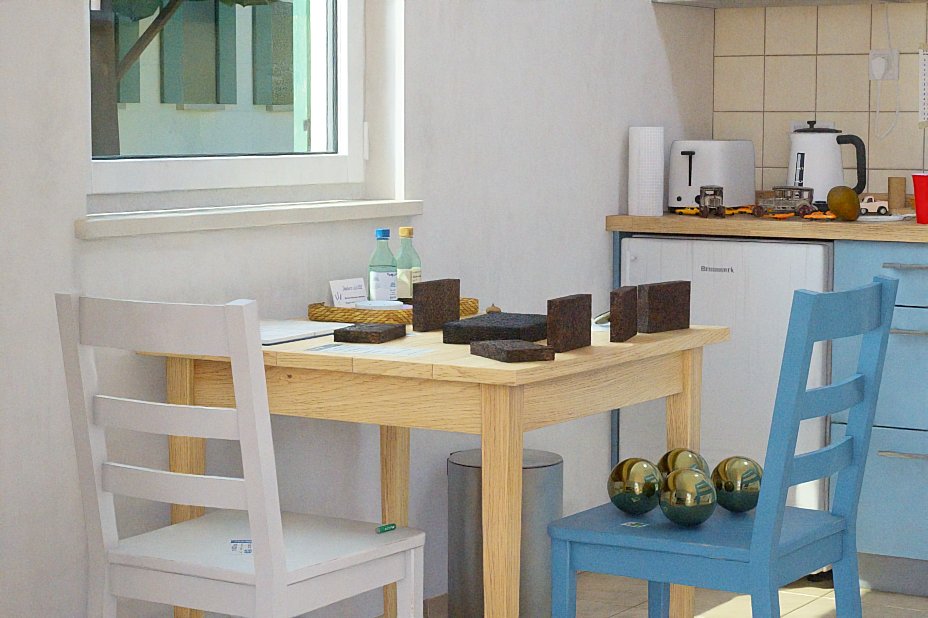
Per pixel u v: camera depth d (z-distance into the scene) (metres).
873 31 5.416
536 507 4.417
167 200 3.908
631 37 5.256
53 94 3.491
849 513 3.549
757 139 5.619
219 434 3.082
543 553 4.438
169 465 3.701
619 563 3.416
